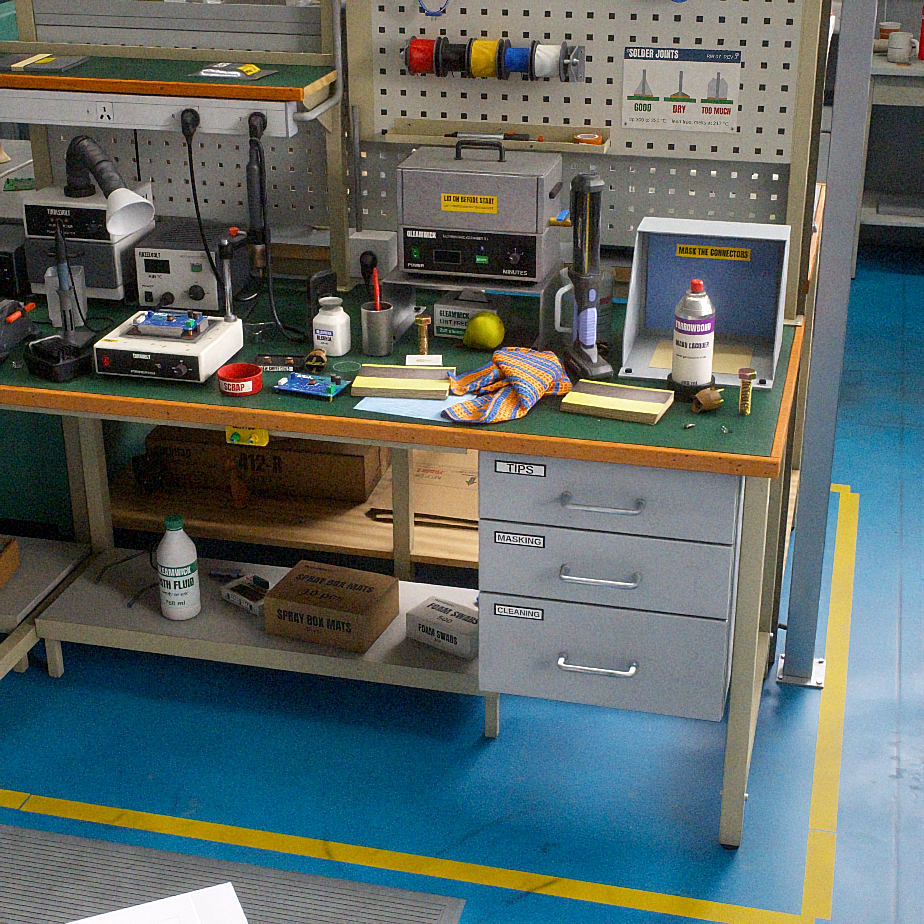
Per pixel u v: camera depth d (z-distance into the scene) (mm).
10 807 2966
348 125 3162
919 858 2816
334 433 2627
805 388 3824
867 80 2847
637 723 3207
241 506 3723
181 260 3063
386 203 3207
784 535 3271
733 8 2843
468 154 2916
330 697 3301
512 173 2789
